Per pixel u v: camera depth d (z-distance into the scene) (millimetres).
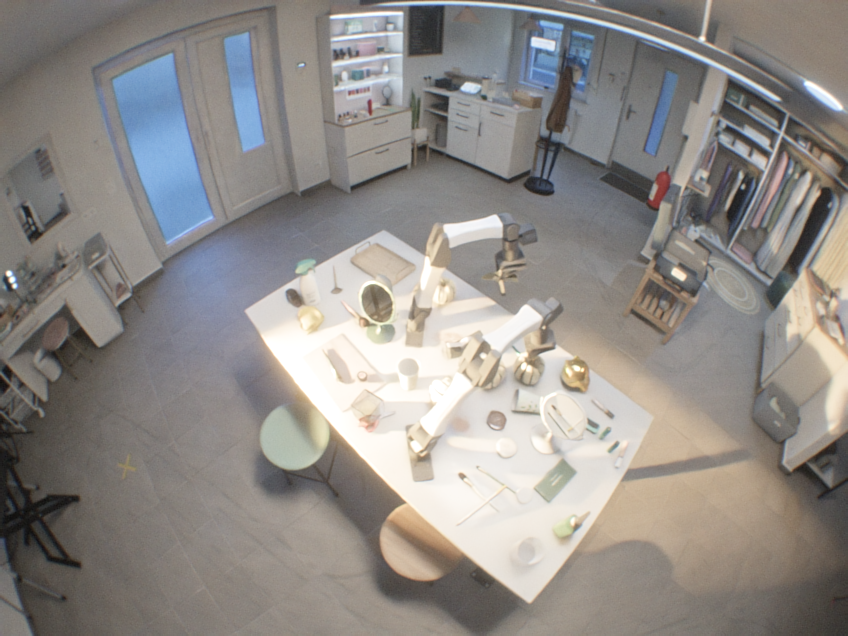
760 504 1467
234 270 2791
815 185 2156
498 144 3606
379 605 1303
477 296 1580
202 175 2707
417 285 1544
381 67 3214
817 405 1458
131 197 2255
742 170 2977
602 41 3351
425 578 1066
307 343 1376
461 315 1503
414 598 1338
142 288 2632
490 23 3727
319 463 1786
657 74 3149
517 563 868
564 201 3738
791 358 1687
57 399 1742
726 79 2167
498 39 4038
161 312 2443
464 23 3476
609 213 3664
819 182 1922
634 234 3418
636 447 1111
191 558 1302
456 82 4007
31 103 847
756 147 2642
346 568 1419
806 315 1595
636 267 3026
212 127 2525
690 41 358
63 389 1816
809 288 1685
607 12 431
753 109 2173
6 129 745
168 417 1851
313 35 2450
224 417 1908
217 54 2068
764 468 1642
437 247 1111
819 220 2062
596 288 2788
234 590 1241
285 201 3547
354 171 3476
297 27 2281
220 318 2428
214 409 1935
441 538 1174
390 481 1039
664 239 2217
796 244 2630
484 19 3613
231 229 3212
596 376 1317
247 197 3300
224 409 1944
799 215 2385
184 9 1429
